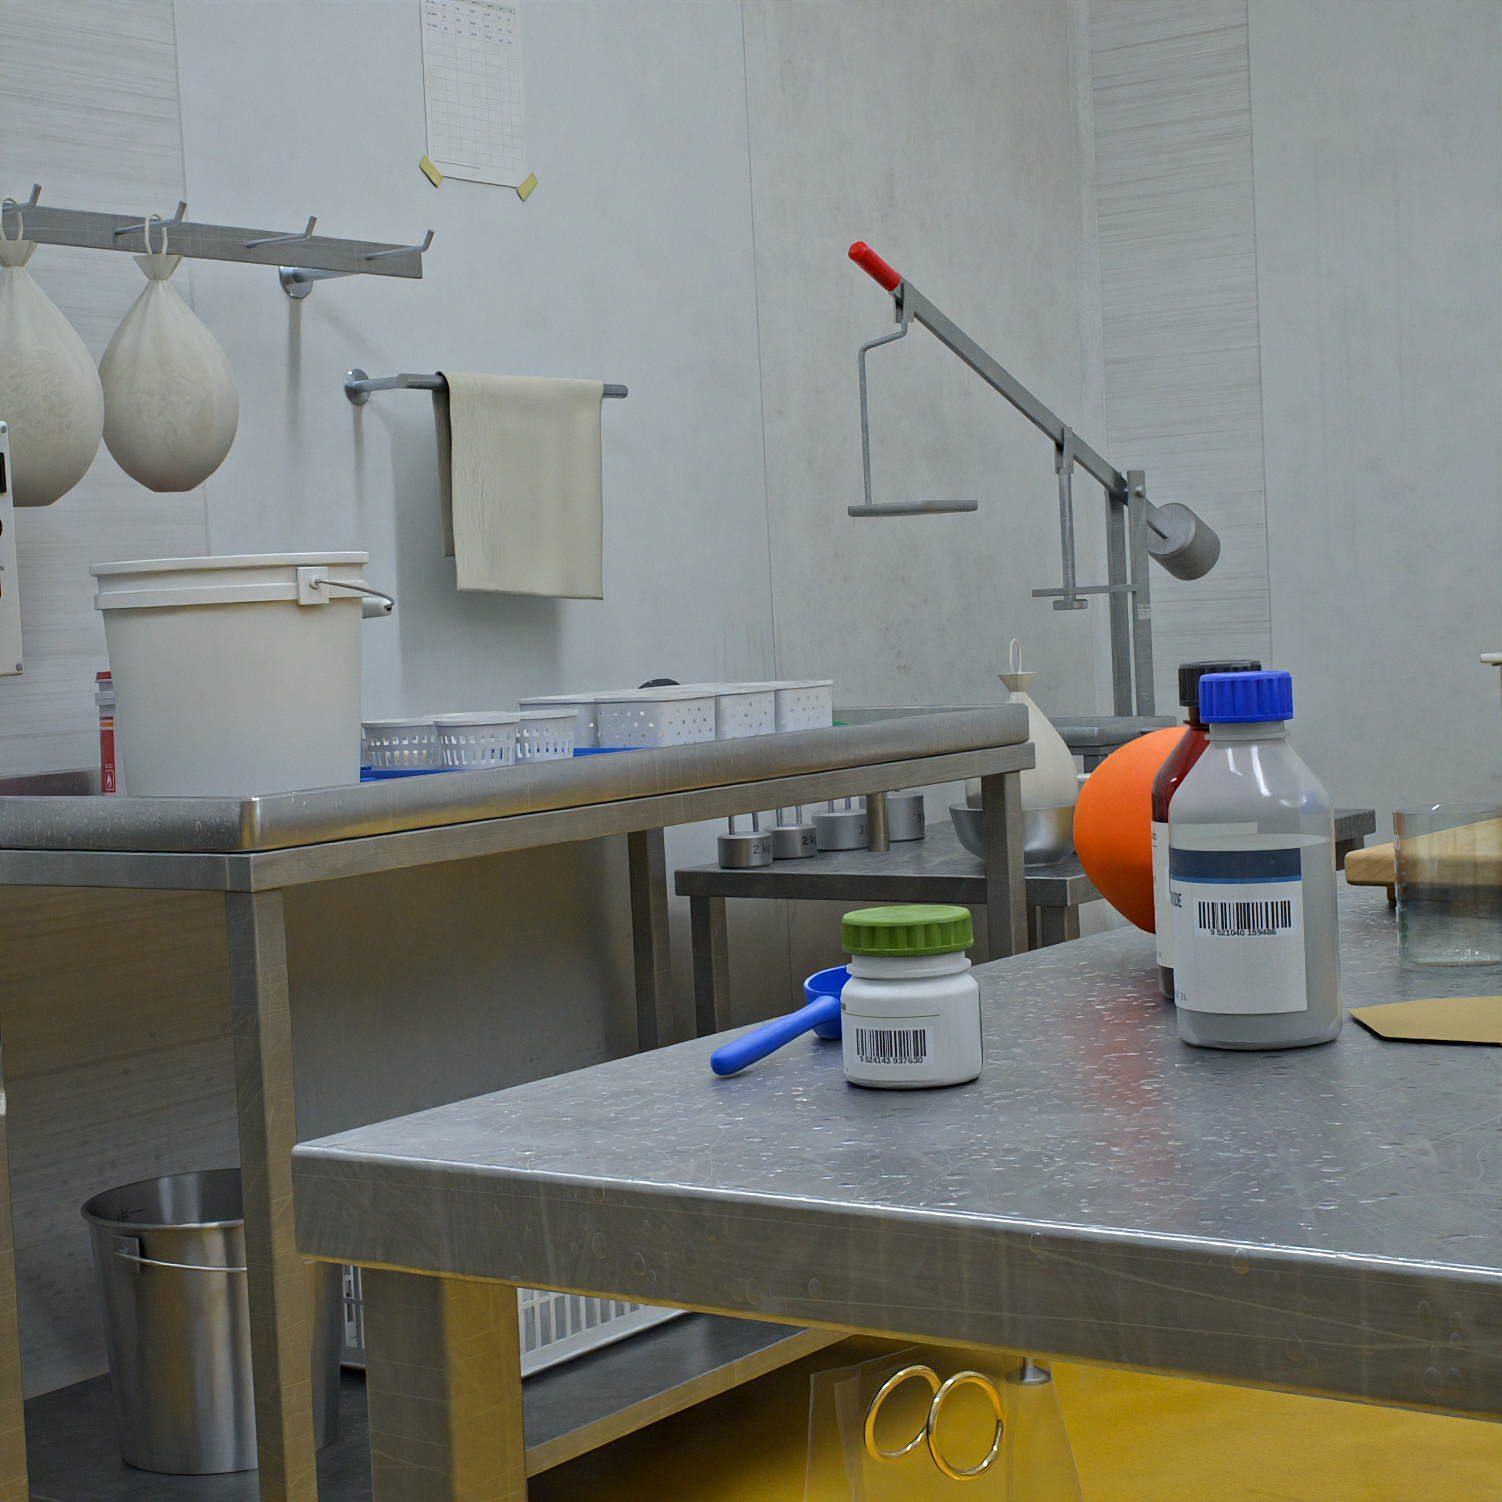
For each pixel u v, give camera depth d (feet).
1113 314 17.227
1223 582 16.926
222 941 11.426
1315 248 16.425
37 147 10.699
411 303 12.376
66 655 10.784
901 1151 2.916
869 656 15.325
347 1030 12.007
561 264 13.218
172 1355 9.263
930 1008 3.254
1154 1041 3.526
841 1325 2.703
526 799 9.355
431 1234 3.010
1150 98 16.976
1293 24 16.406
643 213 13.731
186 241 10.543
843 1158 2.895
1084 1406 11.787
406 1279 3.105
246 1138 8.500
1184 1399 11.819
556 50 13.204
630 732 10.503
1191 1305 2.477
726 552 14.262
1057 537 17.016
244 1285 9.250
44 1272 10.675
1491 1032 3.439
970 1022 3.289
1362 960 4.157
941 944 3.268
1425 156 15.997
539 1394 10.037
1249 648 16.858
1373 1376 2.381
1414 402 16.140
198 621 8.725
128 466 10.077
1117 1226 2.532
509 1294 3.165
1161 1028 3.624
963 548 16.131
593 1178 2.877
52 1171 10.709
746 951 14.371
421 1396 3.104
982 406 16.316
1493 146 15.763
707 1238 2.790
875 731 11.079
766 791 10.474
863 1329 2.688
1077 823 4.308
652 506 13.767
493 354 12.817
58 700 10.751
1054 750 12.883
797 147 14.808
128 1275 9.288
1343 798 16.575
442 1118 3.241
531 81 13.055
